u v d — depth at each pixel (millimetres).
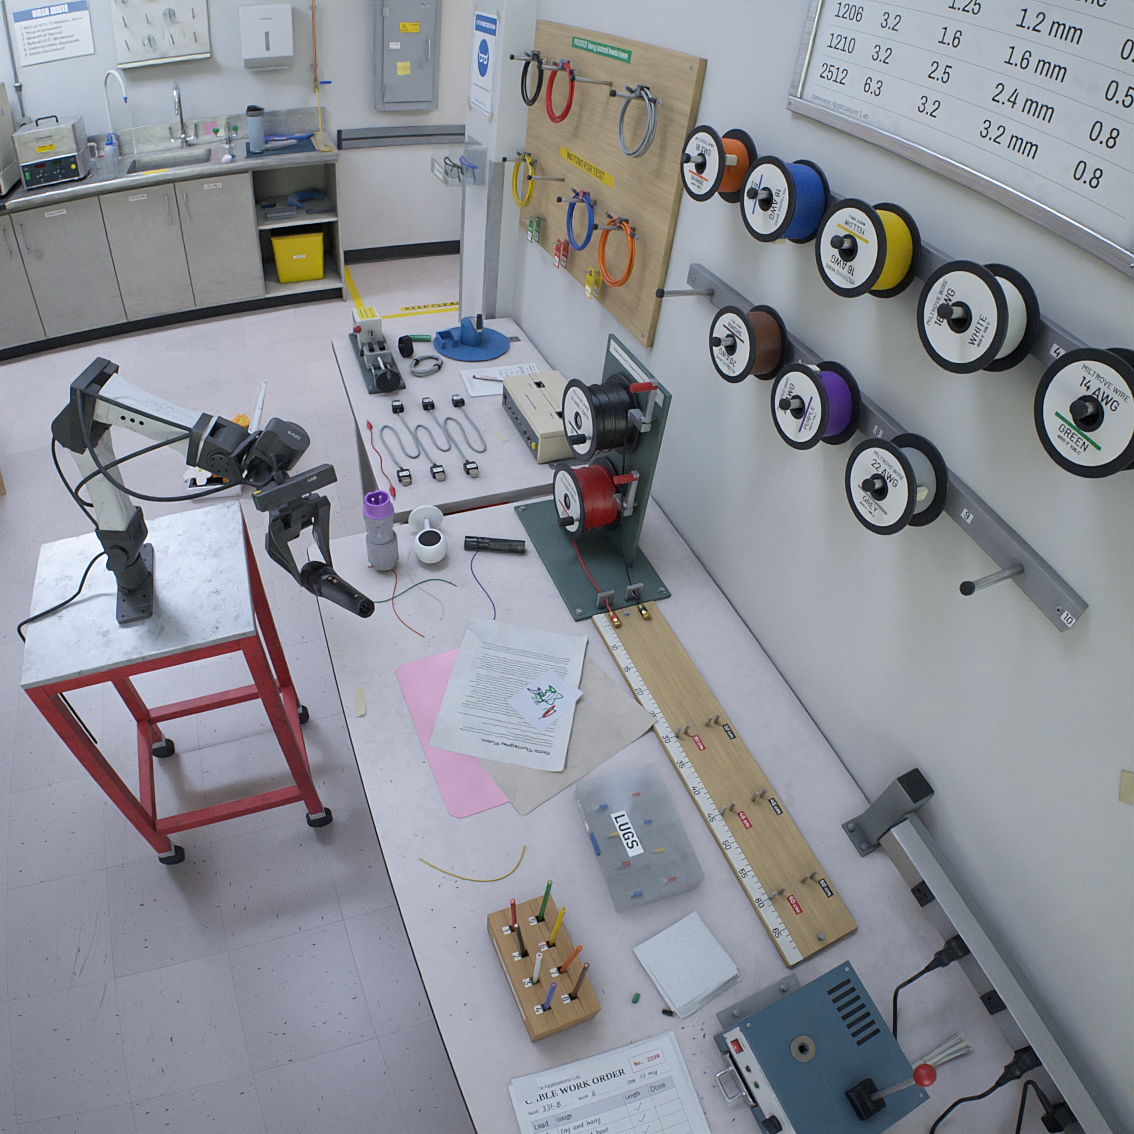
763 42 890
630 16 1167
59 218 2813
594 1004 772
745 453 1222
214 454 975
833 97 807
